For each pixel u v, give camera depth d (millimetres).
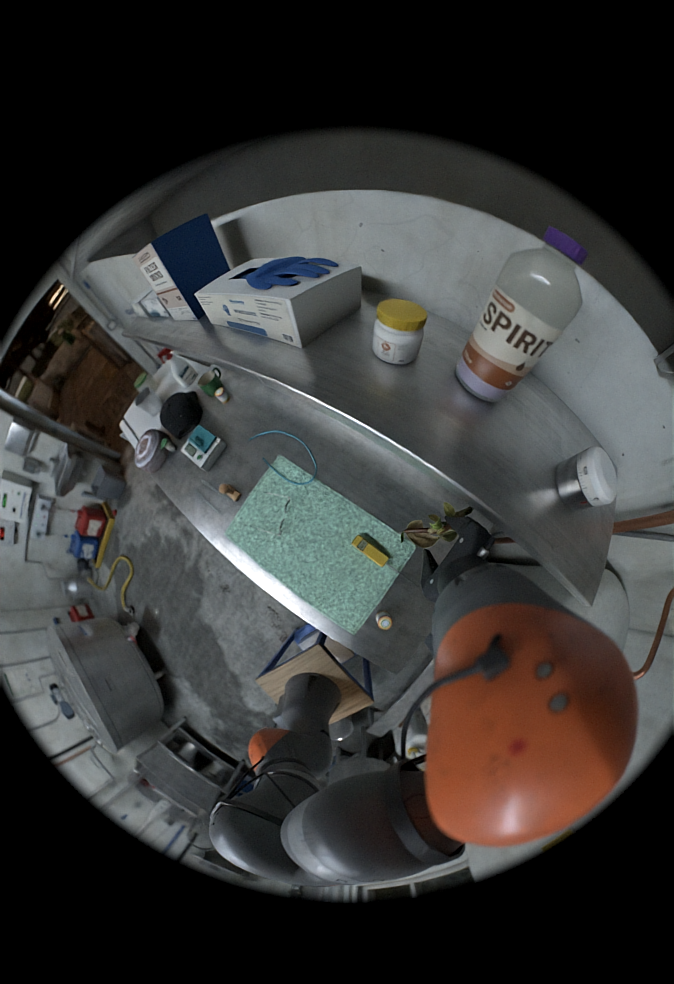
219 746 1196
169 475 681
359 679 1363
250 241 166
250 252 195
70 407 2164
